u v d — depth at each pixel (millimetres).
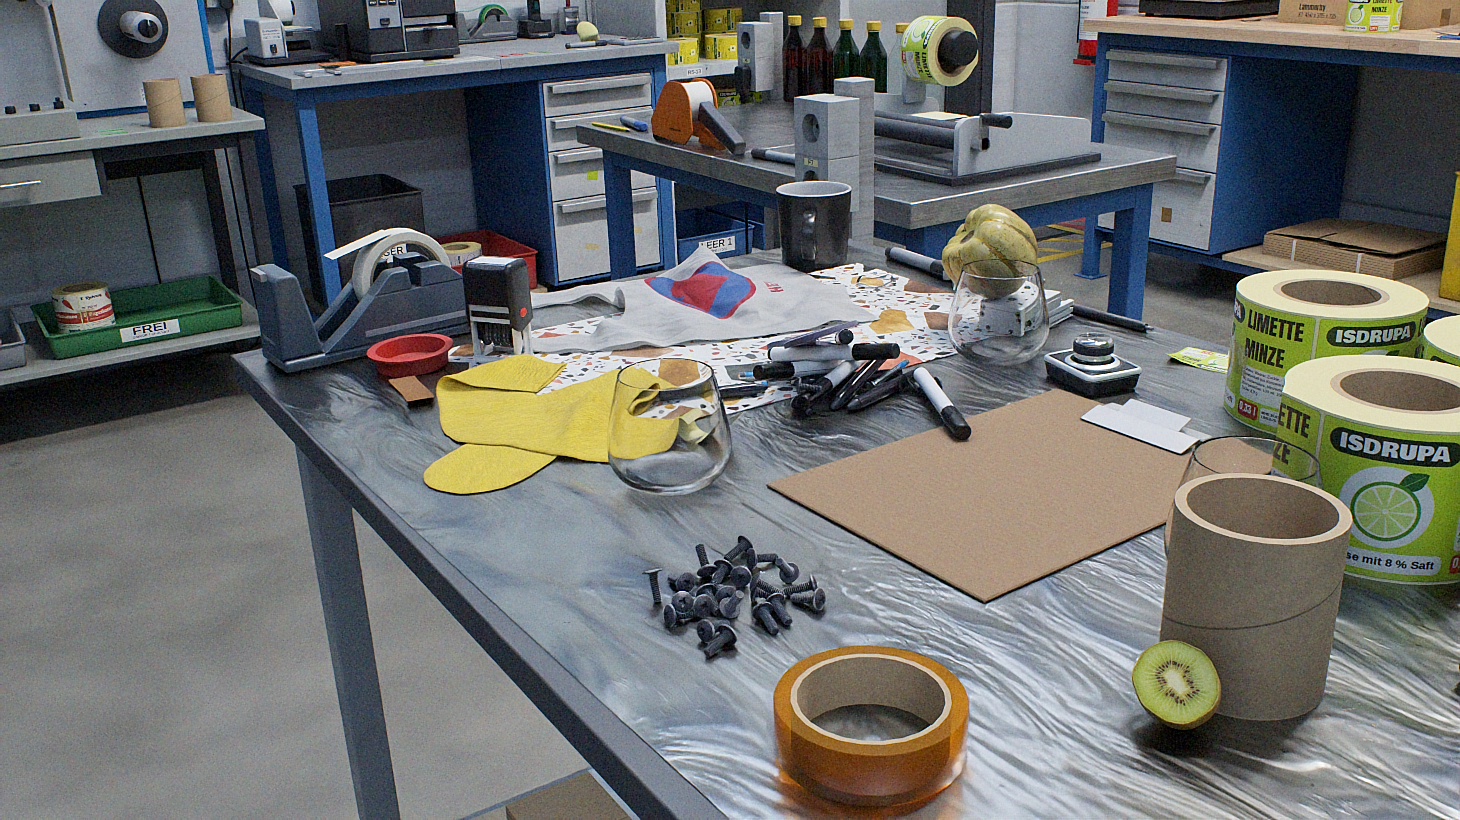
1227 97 3981
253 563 2735
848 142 1700
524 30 4283
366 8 3550
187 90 3640
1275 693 666
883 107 2373
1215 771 634
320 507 1342
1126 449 1007
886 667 688
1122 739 662
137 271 3941
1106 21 4245
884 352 1096
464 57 3723
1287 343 1003
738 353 1265
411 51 3654
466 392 1181
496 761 2059
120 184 3844
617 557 870
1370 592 793
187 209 3969
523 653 761
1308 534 698
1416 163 4275
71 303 3556
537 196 3987
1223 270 4660
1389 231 4049
